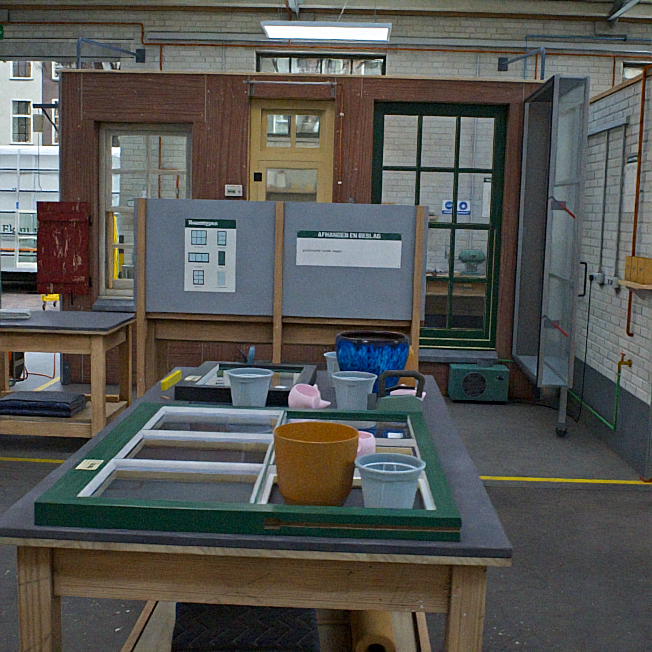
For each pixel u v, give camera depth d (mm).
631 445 5521
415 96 7193
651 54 9293
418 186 7465
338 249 5130
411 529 1782
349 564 1826
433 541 1774
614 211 6064
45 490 2016
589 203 6727
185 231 5146
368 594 1833
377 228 5110
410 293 5151
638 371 5438
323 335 5277
